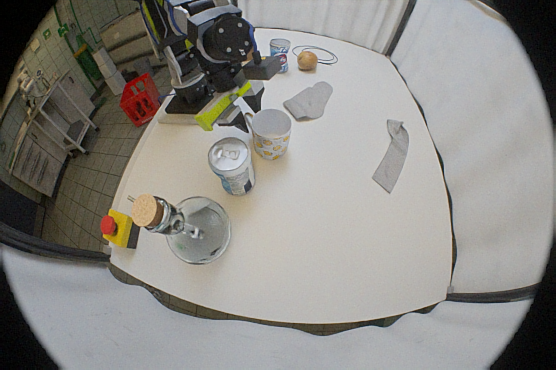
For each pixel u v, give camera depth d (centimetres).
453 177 35.4
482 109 20.8
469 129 28.2
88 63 109.4
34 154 49.8
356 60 62.2
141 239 29.3
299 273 29.1
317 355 16.0
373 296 27.0
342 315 25.7
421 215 34.2
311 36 70.7
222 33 14.6
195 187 34.7
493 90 13.9
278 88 48.3
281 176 36.6
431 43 35.3
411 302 25.6
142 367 6.2
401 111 49.4
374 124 44.9
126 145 122.9
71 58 72.6
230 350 14.5
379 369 10.0
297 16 64.6
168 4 11.6
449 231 32.4
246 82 25.7
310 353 16.3
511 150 12.0
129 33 109.4
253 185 34.7
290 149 39.4
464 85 25.8
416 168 39.8
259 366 12.0
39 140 54.7
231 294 26.9
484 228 20.7
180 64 28.7
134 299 19.4
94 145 122.7
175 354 11.0
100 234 89.6
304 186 35.9
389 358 11.4
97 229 90.7
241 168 25.0
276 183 35.9
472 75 20.7
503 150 15.0
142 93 106.1
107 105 149.1
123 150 120.7
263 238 31.5
